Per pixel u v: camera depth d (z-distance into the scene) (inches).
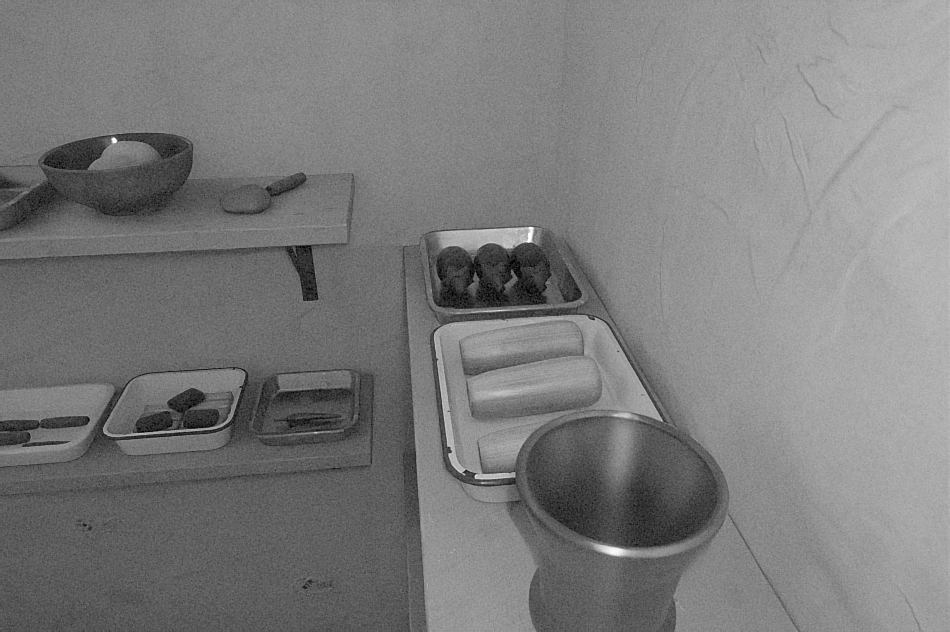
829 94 13.32
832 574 14.17
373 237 37.38
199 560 48.11
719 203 18.18
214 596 50.13
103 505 44.56
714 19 17.83
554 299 29.43
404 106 34.05
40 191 30.64
